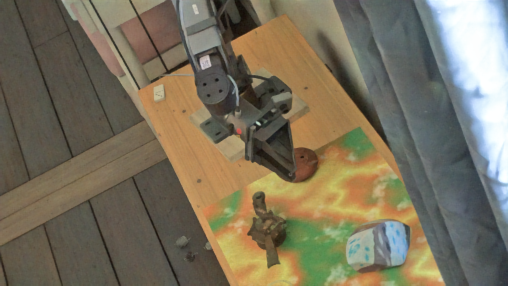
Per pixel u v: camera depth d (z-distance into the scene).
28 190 3.415
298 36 2.505
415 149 1.386
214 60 2.113
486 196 1.219
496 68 1.043
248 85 2.301
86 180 3.351
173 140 2.398
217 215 2.180
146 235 3.087
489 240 1.257
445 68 1.033
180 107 2.471
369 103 2.423
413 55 1.101
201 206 2.219
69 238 3.191
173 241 3.033
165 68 2.779
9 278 3.159
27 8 4.205
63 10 4.104
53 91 3.751
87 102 3.636
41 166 3.479
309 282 1.976
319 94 2.336
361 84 2.395
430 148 1.177
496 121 1.067
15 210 3.369
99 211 3.229
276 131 2.033
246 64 2.288
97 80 3.707
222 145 2.301
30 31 4.078
